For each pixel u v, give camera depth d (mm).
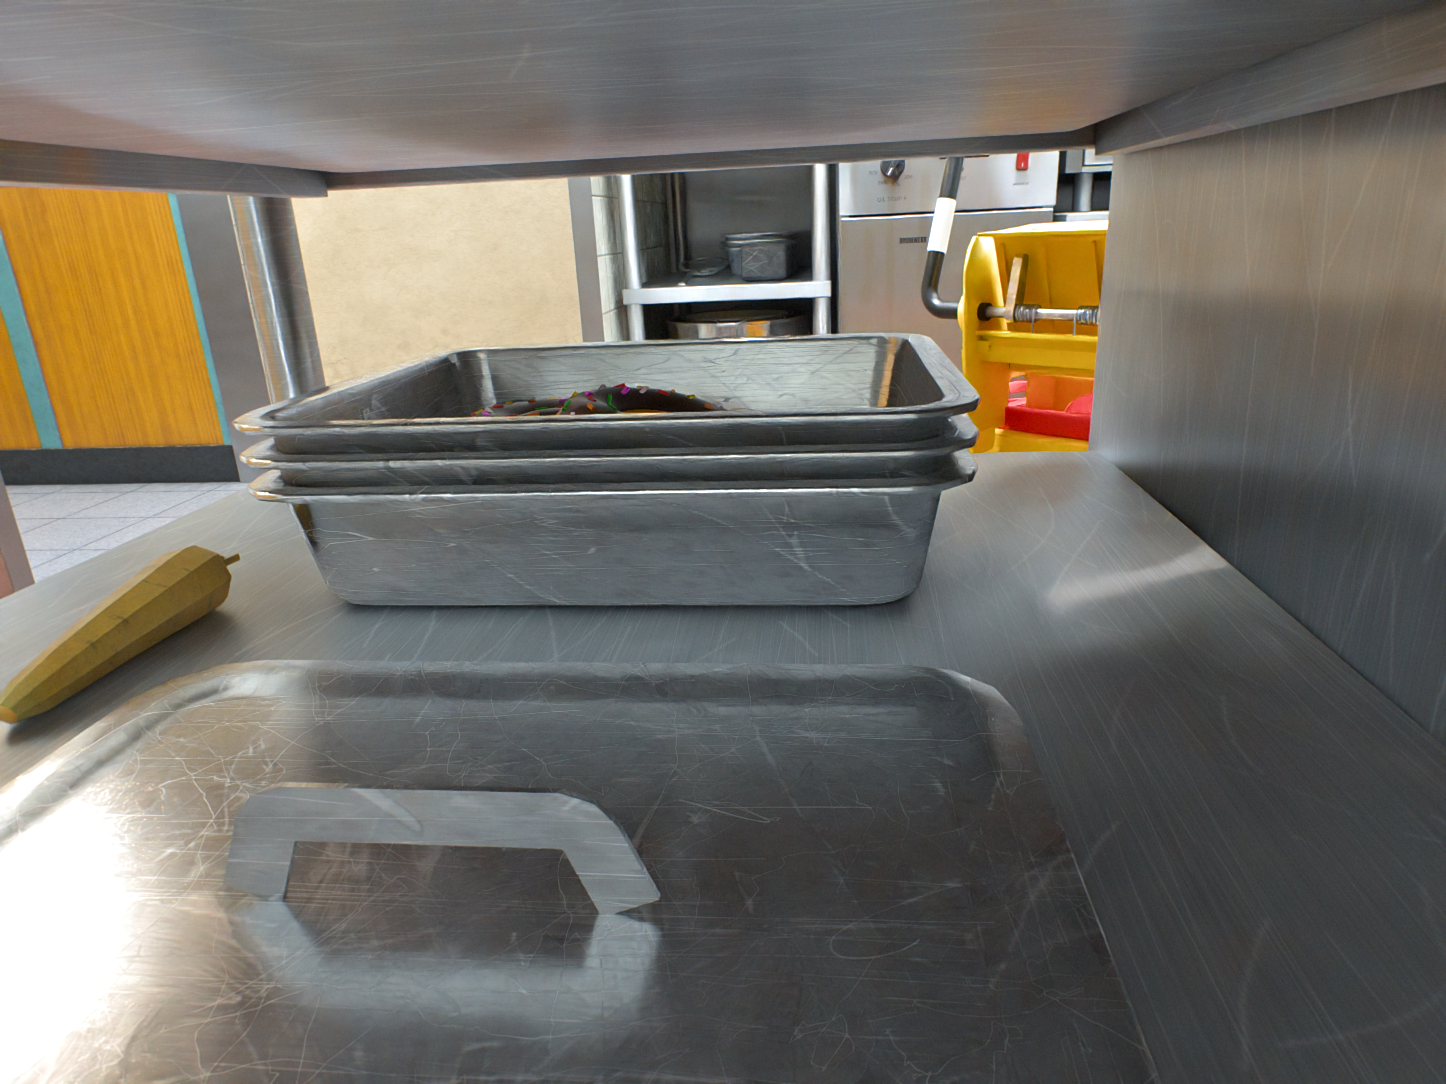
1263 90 360
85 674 356
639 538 394
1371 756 281
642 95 337
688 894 233
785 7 210
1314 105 334
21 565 1912
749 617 401
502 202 2534
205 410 2820
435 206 2557
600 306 1757
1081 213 1686
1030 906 220
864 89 349
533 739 308
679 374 600
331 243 2621
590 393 451
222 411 2807
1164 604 394
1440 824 249
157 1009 206
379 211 2577
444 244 2588
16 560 1901
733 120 431
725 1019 196
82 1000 209
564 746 303
